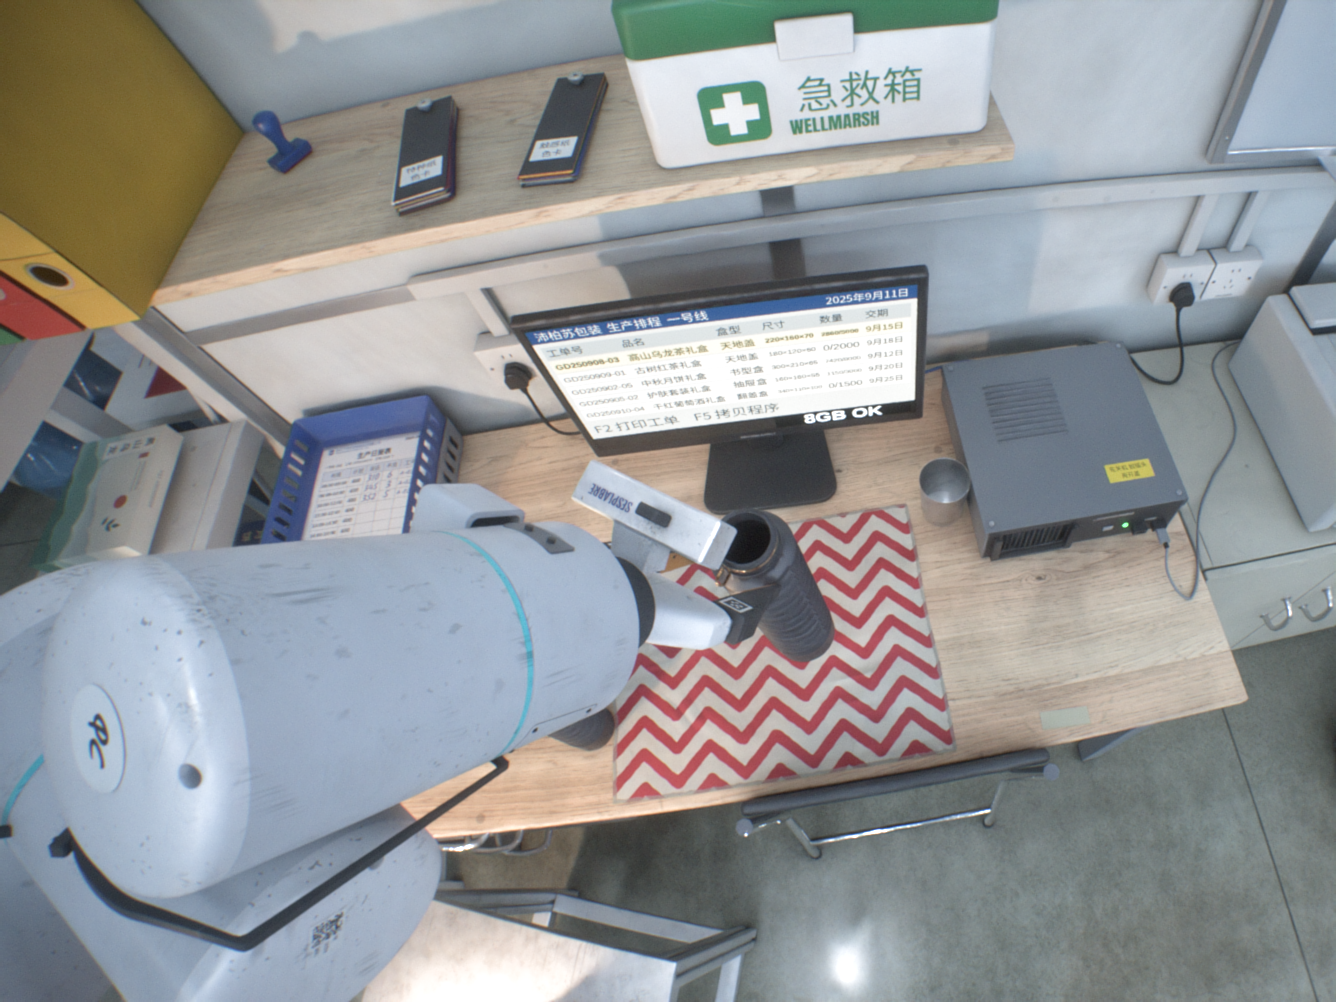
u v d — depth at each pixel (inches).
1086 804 62.37
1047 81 33.32
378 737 7.69
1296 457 45.29
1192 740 65.03
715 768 36.64
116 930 7.22
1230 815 61.55
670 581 16.35
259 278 22.71
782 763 36.82
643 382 36.41
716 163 24.23
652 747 37.13
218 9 22.72
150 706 5.91
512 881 58.47
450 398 44.79
